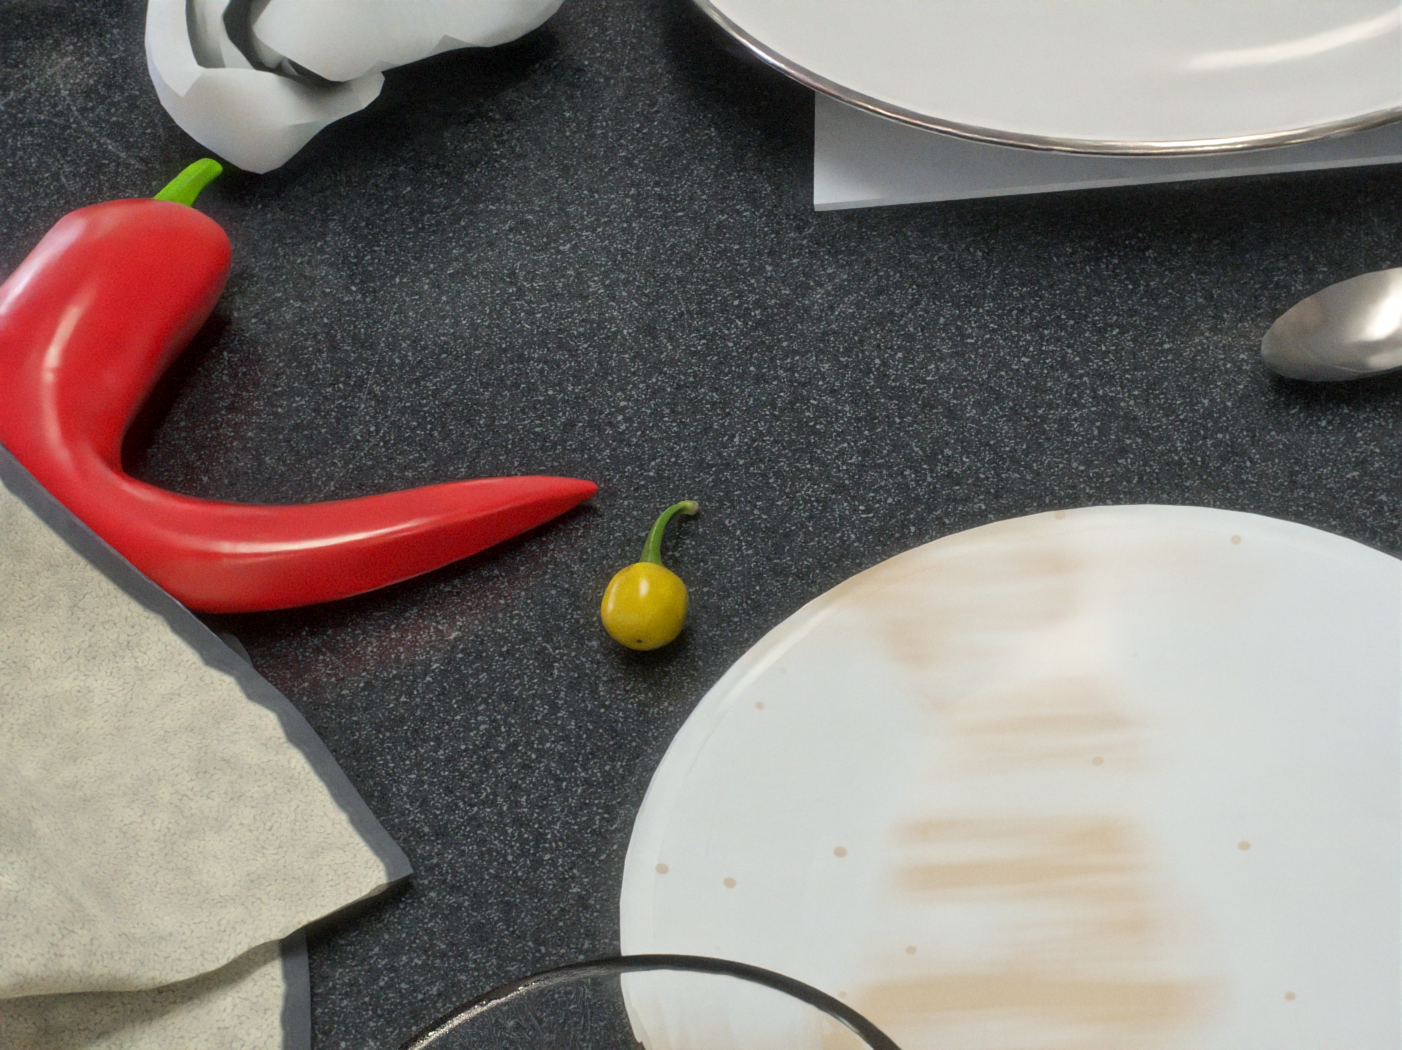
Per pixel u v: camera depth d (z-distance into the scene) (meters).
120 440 0.781
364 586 0.755
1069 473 0.762
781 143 0.844
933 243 0.815
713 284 0.815
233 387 0.812
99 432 0.773
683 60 0.869
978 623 0.721
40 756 0.736
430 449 0.791
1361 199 0.806
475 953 0.697
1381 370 0.759
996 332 0.793
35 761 0.734
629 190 0.840
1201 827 0.689
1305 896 0.675
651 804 0.694
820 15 0.844
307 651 0.756
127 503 0.754
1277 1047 0.654
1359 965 0.663
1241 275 0.795
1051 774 0.702
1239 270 0.796
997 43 0.839
